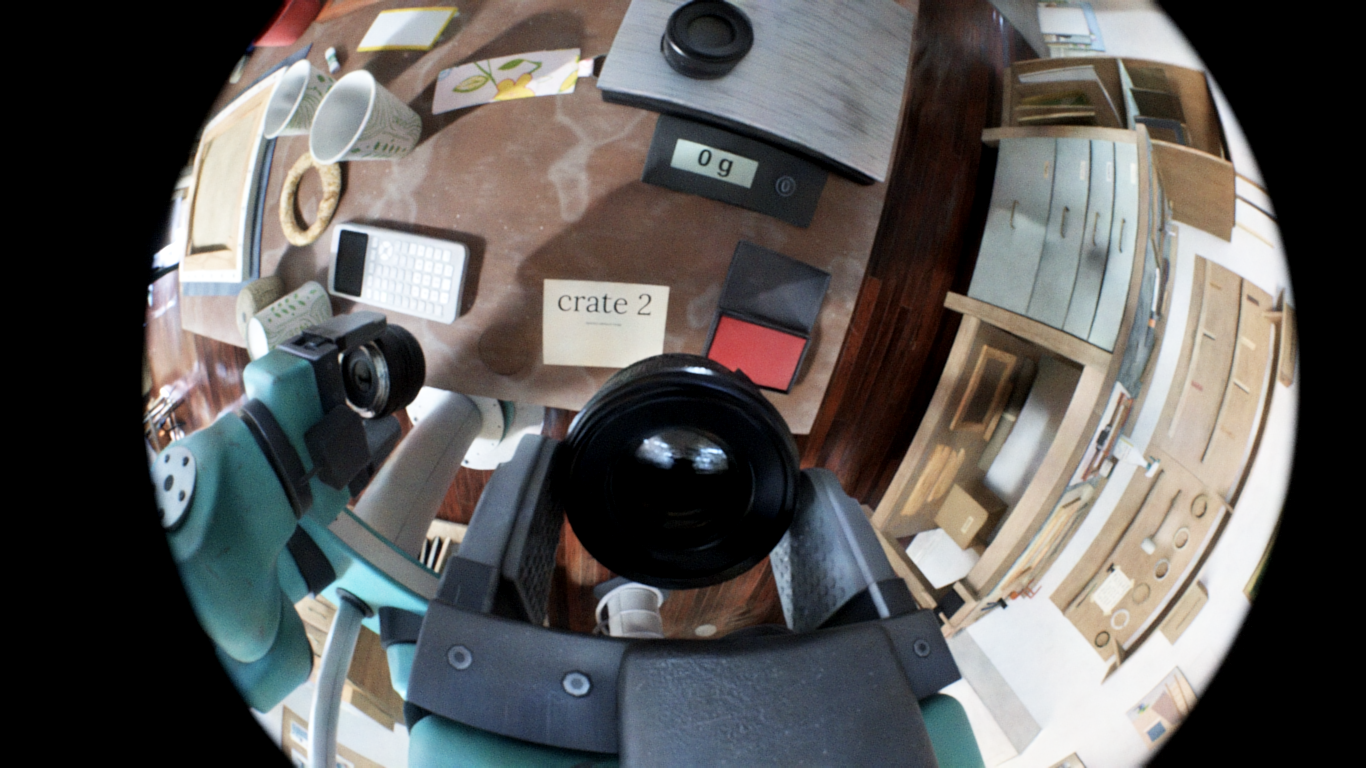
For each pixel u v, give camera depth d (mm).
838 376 1377
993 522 1494
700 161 282
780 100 259
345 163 181
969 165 1149
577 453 82
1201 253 420
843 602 71
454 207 253
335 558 273
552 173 270
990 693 1014
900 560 1377
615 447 87
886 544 1485
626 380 88
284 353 88
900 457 1687
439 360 303
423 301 263
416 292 257
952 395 1306
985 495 1505
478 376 322
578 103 248
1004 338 1283
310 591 215
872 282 1253
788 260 357
